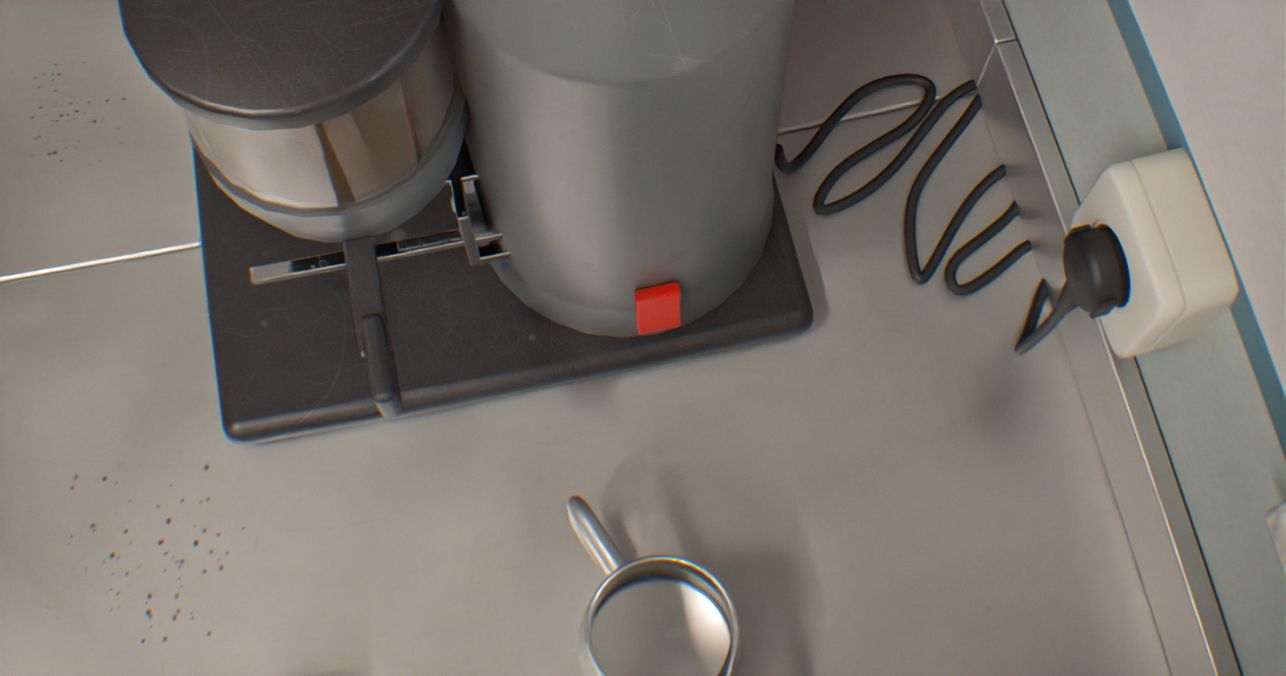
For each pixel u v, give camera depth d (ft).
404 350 2.496
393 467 2.486
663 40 1.759
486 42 1.809
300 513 2.436
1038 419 2.561
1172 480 2.312
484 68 1.883
